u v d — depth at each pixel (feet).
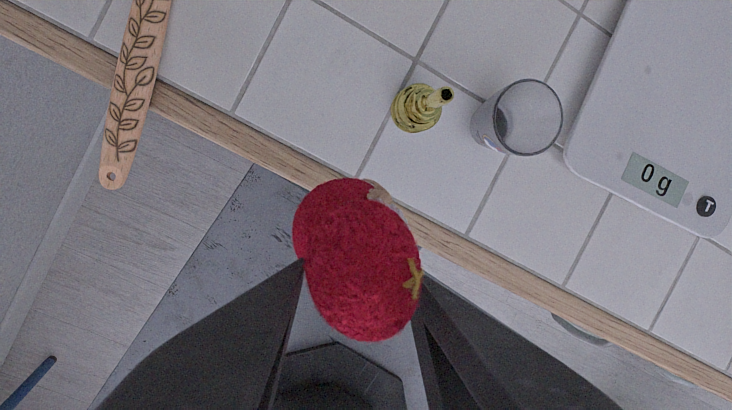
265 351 0.247
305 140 0.989
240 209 1.337
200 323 0.262
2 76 2.114
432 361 0.355
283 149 0.980
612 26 1.093
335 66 0.983
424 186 1.051
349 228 0.315
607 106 1.049
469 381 0.289
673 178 1.103
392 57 1.003
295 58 0.965
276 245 1.369
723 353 1.270
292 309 0.361
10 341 3.555
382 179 1.031
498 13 1.036
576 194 1.127
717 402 5.041
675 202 1.112
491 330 0.312
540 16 1.056
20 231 2.965
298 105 0.978
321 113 0.988
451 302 0.353
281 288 0.333
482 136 0.951
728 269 1.240
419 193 1.051
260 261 1.365
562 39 1.073
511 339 0.302
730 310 1.257
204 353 0.234
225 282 1.353
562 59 1.079
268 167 0.981
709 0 1.068
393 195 1.040
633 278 1.186
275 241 1.367
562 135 1.101
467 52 1.033
